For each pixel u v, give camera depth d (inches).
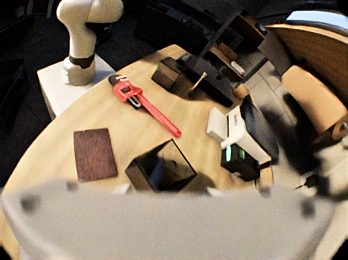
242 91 28.14
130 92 11.73
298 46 11.38
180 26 87.07
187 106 16.65
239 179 14.20
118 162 8.73
